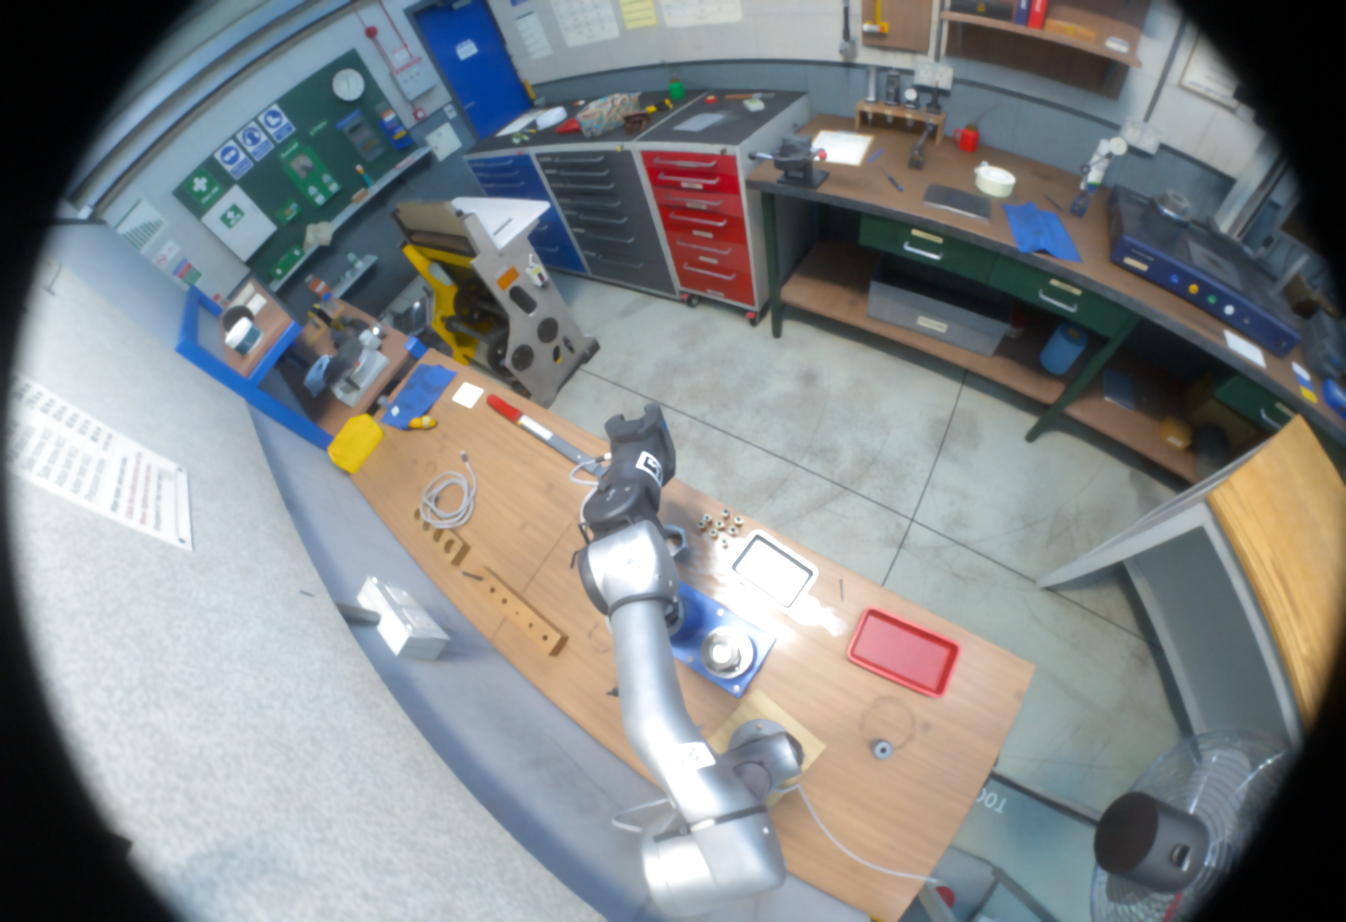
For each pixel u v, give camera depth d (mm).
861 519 1599
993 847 947
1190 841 209
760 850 173
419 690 451
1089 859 799
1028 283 1000
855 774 542
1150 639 1069
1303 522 414
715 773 197
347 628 413
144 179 1197
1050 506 1416
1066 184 1021
